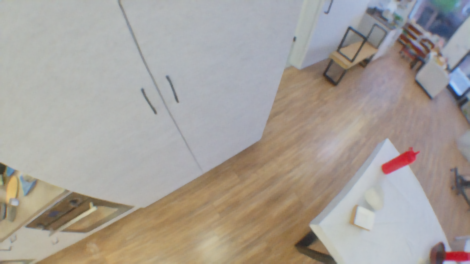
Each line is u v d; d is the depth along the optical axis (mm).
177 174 1057
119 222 1210
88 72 289
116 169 628
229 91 688
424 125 1775
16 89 166
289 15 498
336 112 1808
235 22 425
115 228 1179
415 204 569
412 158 490
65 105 297
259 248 1157
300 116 1765
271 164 1502
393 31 1741
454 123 1872
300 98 1893
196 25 371
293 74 2104
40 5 112
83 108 343
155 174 878
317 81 2058
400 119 1803
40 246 625
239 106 834
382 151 738
